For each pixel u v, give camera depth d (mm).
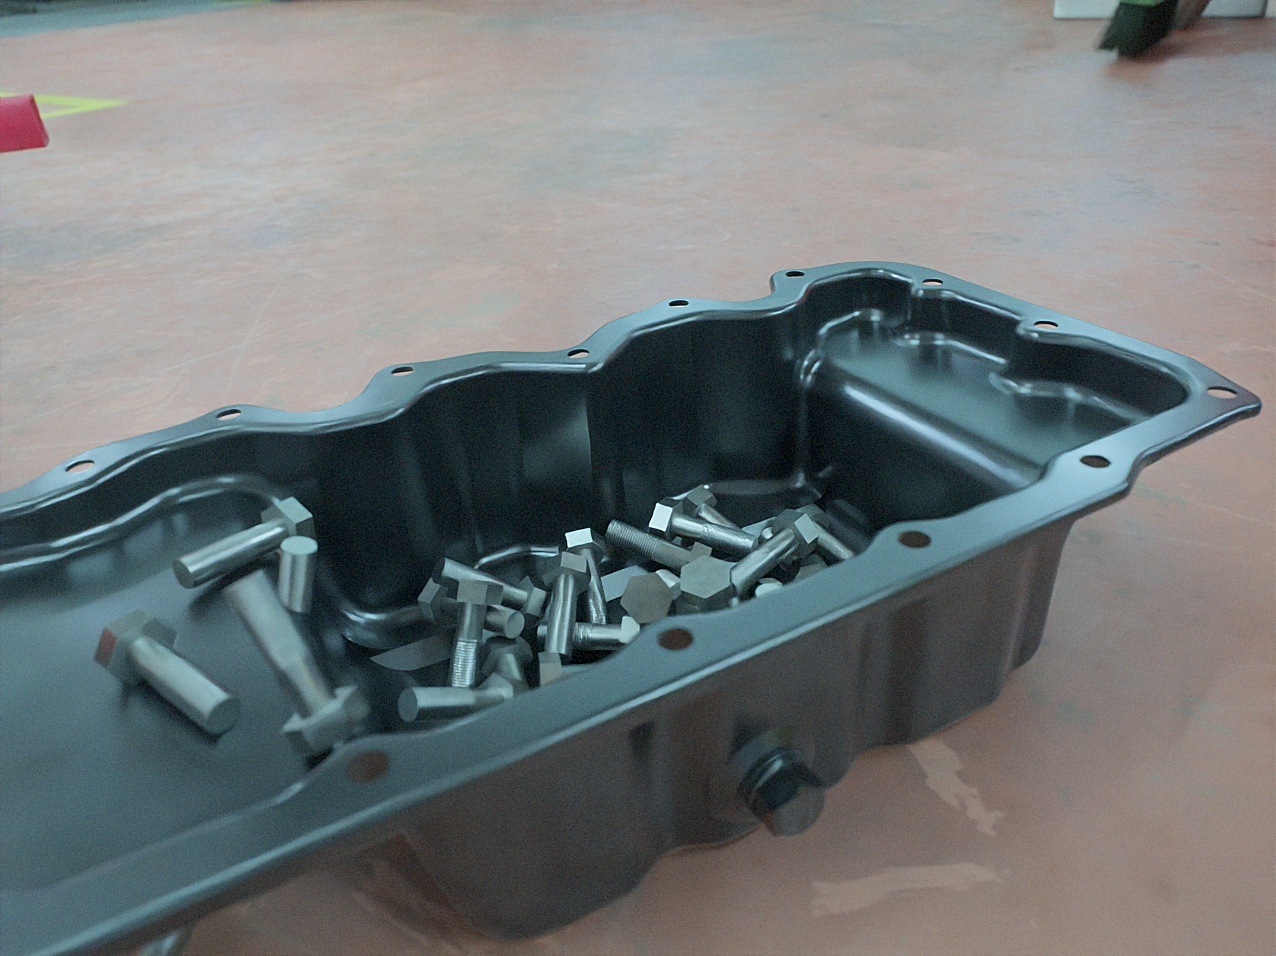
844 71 1560
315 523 353
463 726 203
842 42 1884
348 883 281
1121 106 1168
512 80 1738
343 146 1292
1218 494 425
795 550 374
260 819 185
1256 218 758
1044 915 257
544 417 378
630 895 271
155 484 332
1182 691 324
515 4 3457
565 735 200
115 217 1026
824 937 256
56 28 4041
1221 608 359
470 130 1330
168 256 879
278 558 311
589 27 2511
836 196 900
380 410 342
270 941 266
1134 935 250
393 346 647
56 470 319
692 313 405
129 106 1789
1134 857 270
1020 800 290
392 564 365
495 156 1166
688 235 824
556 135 1256
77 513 311
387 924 268
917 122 1169
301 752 223
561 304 696
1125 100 1198
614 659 219
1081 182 884
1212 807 283
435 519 369
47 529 306
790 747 266
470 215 932
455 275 772
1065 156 973
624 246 809
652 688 210
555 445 383
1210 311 603
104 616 279
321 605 335
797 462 437
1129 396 345
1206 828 277
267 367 630
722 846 283
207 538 315
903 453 374
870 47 1792
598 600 366
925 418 369
